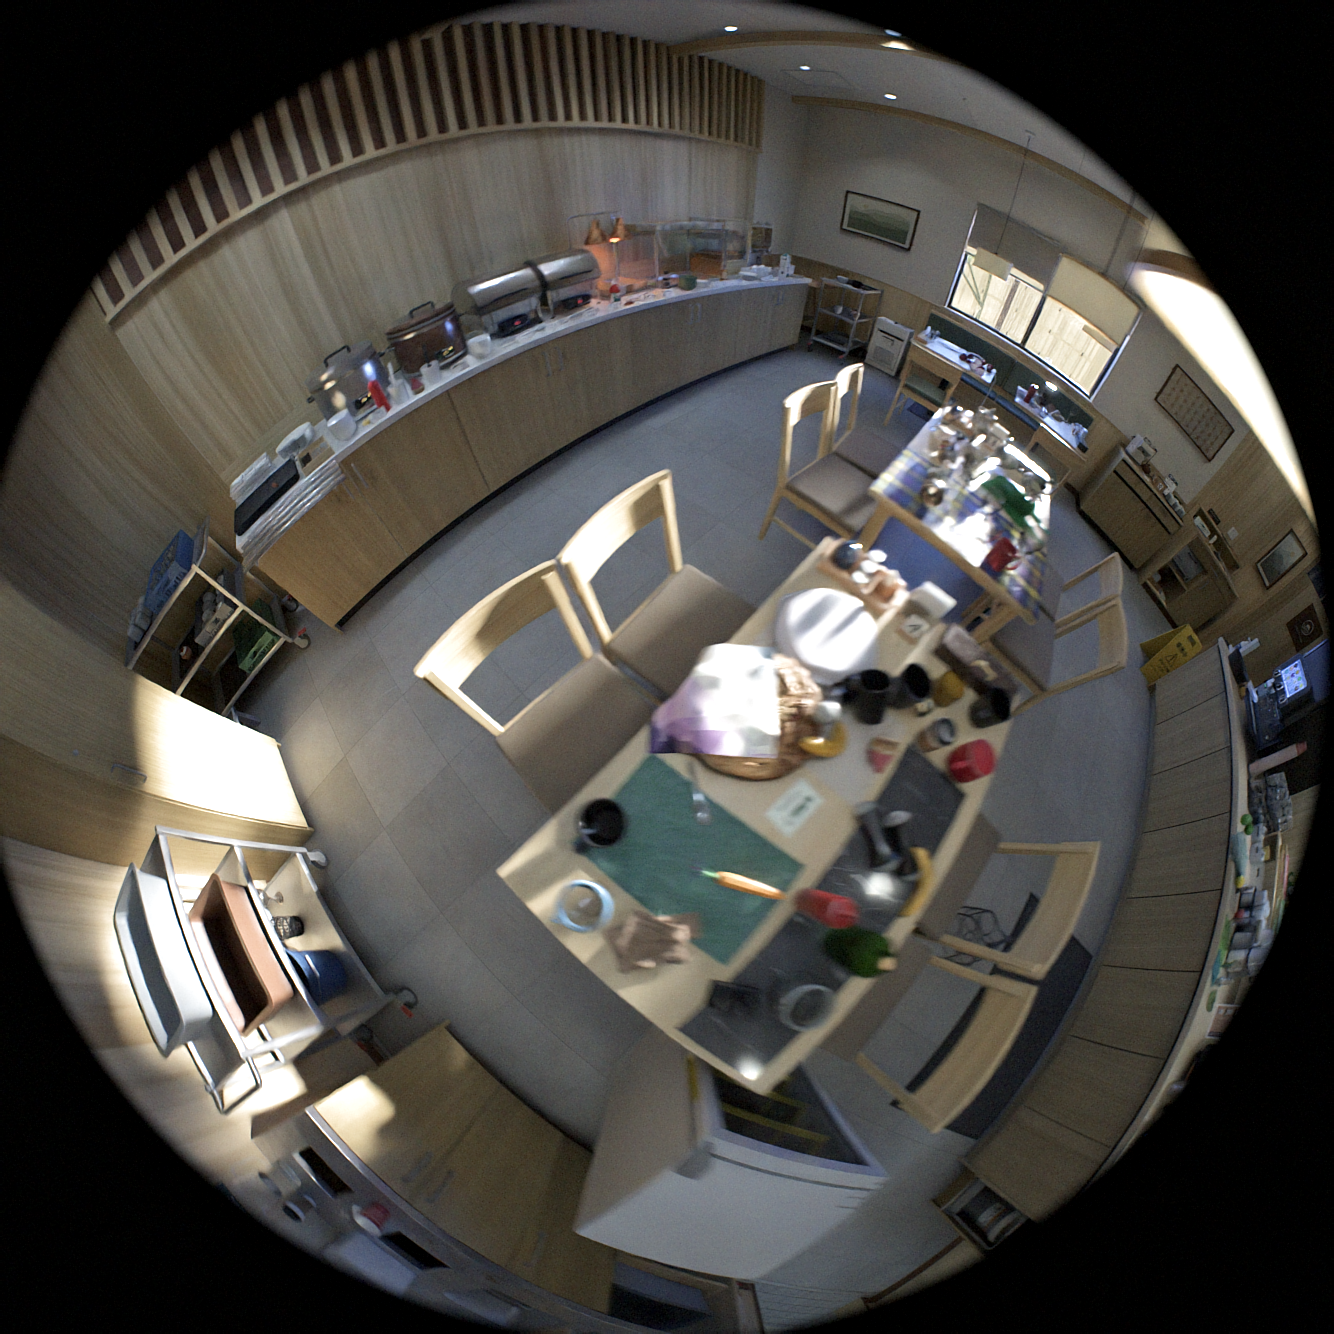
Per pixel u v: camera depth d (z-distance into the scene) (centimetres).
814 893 59.1
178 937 37.7
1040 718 146.0
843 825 70.9
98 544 55.3
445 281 131.9
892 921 61.1
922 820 69.5
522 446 196.2
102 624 70.3
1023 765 137.1
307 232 56.8
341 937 101.0
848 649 82.4
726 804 74.2
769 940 62.2
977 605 159.9
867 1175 24.6
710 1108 43.7
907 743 77.1
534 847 71.4
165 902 40.5
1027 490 119.2
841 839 69.7
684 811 73.6
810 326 337.5
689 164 133.7
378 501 151.0
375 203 67.5
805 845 69.8
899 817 65.4
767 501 206.4
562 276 143.1
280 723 158.4
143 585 91.2
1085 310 33.1
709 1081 54.2
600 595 181.8
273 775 129.6
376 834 136.6
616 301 165.8
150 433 58.9
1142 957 51.5
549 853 71.0
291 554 127.7
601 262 182.1
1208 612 115.3
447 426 153.0
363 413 126.6
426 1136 45.0
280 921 91.0
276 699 164.7
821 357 308.2
